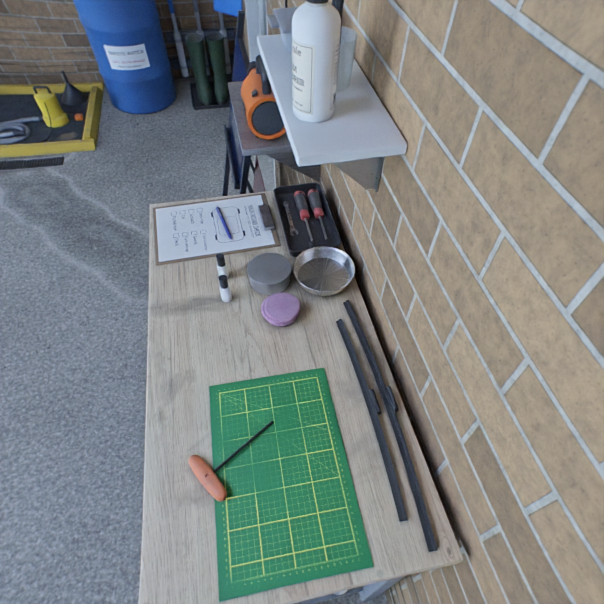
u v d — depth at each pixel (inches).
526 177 17.76
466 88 20.96
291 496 30.05
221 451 31.91
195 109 130.46
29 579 57.75
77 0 109.38
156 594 26.80
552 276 17.17
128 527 60.84
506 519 23.66
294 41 26.18
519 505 22.18
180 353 37.17
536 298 18.28
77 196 105.18
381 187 34.06
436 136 24.42
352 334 38.53
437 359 28.77
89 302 85.18
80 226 98.65
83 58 133.95
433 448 32.07
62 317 82.90
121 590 56.63
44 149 115.29
